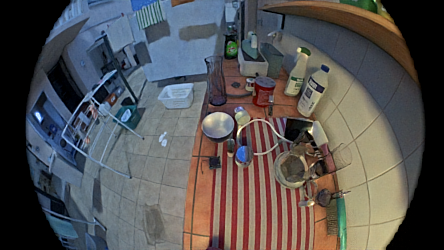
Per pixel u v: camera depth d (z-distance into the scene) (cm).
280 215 24.1
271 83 41.4
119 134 153.6
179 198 101.1
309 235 18.0
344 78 23.5
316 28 28.3
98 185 94.3
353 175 19.6
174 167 121.8
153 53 140.4
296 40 48.7
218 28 117.6
